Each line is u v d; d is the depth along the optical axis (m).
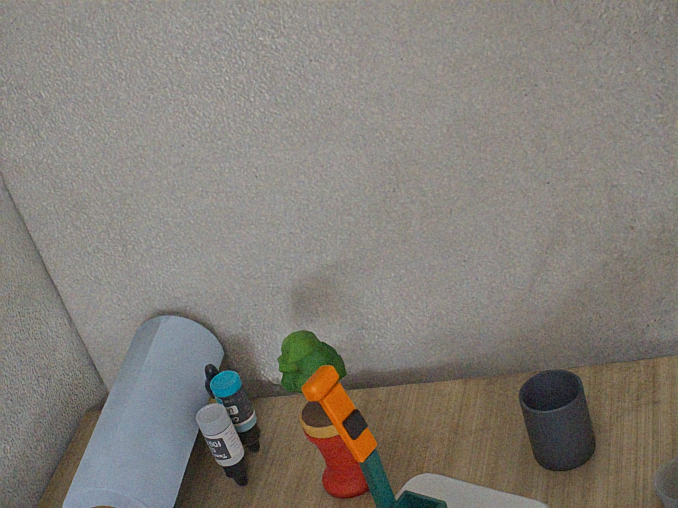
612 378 0.937
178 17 0.910
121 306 1.095
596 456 0.870
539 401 0.884
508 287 0.994
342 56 0.902
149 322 1.058
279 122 0.947
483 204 0.952
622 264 0.958
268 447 0.993
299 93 0.928
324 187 0.974
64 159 1.011
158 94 0.954
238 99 0.942
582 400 0.844
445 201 0.958
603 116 0.885
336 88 0.919
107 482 0.882
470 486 0.810
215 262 1.042
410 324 1.038
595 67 0.864
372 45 0.891
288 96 0.932
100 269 1.075
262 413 1.035
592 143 0.901
